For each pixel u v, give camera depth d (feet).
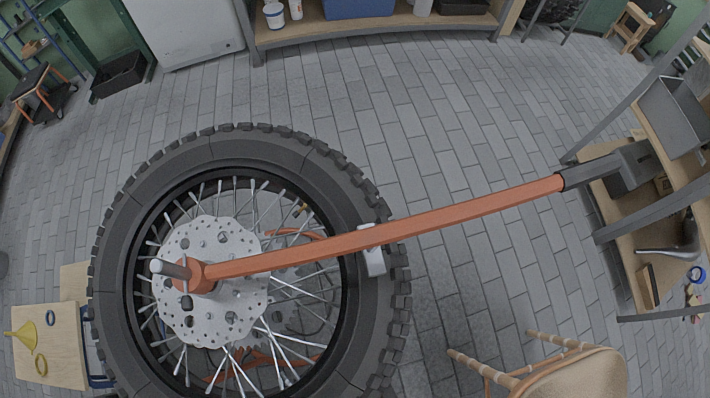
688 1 3.657
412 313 3.078
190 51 4.414
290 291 3.173
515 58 5.033
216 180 1.767
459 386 2.671
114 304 1.289
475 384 2.666
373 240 1.048
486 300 3.117
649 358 2.447
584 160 3.534
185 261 1.103
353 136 4.086
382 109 4.307
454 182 3.786
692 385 1.935
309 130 4.126
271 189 1.890
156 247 1.695
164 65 4.466
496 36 5.067
